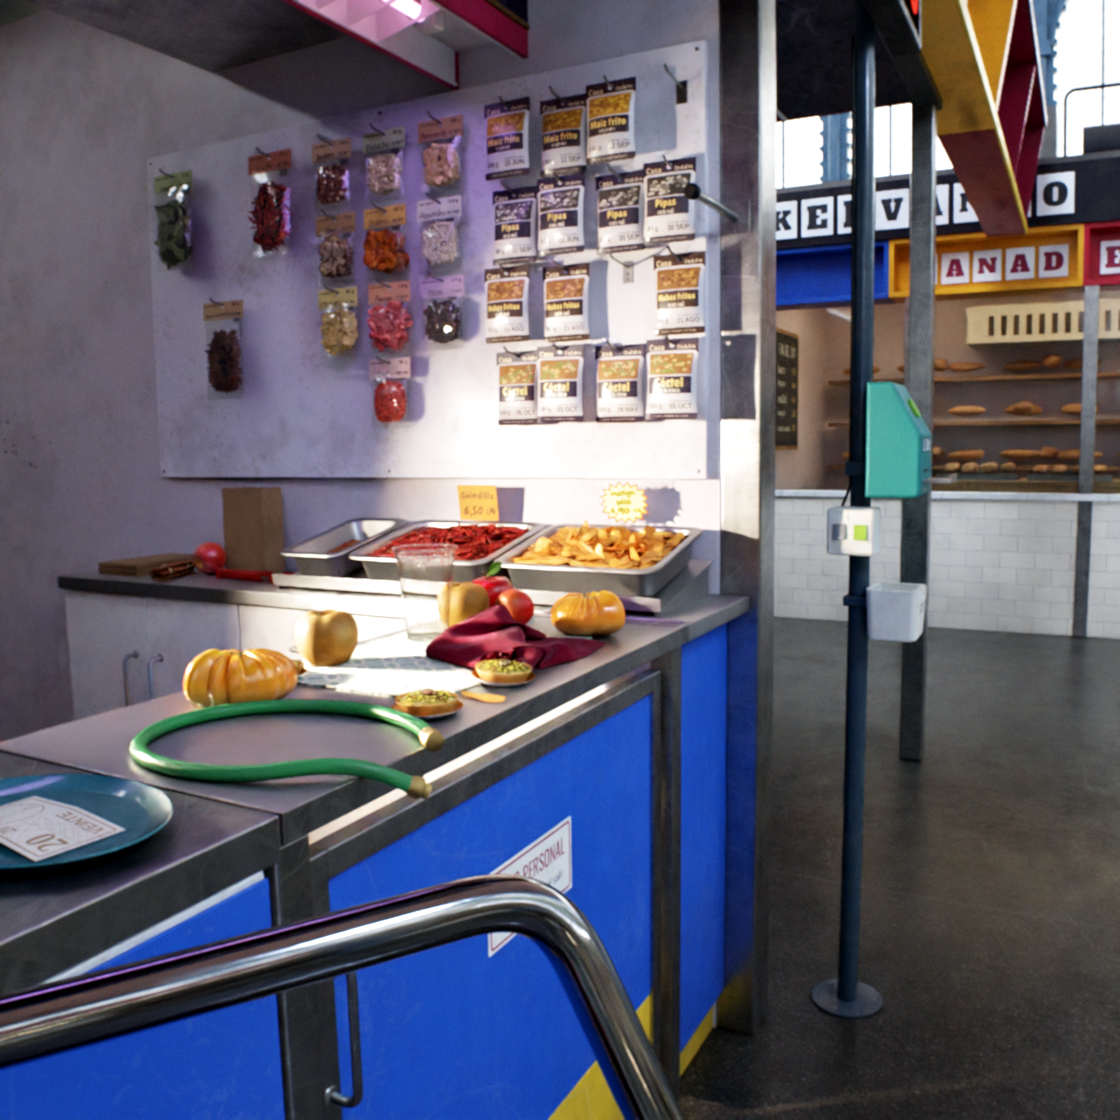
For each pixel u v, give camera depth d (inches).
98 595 90.45
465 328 82.73
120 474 105.23
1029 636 236.13
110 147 101.07
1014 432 315.02
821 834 119.42
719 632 74.08
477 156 80.51
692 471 74.95
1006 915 97.52
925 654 145.37
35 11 112.73
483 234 81.01
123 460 104.78
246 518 90.81
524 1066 49.03
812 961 89.90
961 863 110.08
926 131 136.36
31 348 110.07
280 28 83.83
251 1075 30.32
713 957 76.28
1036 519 236.62
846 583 259.31
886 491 74.87
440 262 81.03
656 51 72.70
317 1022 33.85
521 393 78.83
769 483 75.38
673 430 75.30
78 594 91.77
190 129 95.67
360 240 86.70
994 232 228.16
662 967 64.94
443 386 84.32
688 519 76.34
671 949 64.51
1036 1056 74.48
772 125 72.96
